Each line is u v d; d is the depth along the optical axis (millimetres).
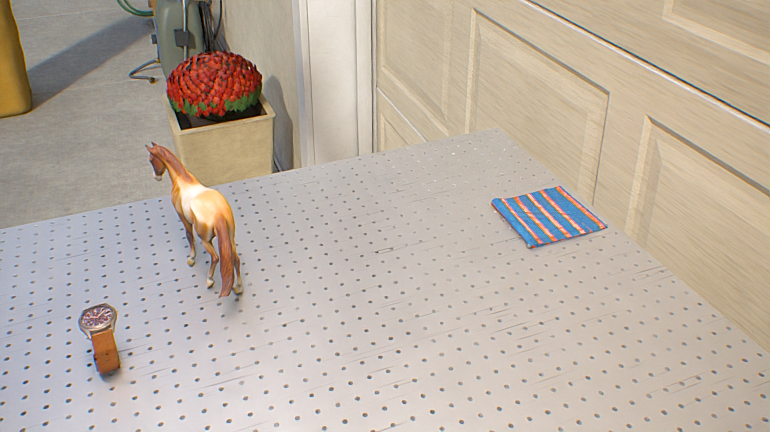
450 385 830
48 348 895
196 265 1036
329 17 2186
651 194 1120
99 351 818
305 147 2367
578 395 814
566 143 1321
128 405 810
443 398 813
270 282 1000
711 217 1003
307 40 2191
